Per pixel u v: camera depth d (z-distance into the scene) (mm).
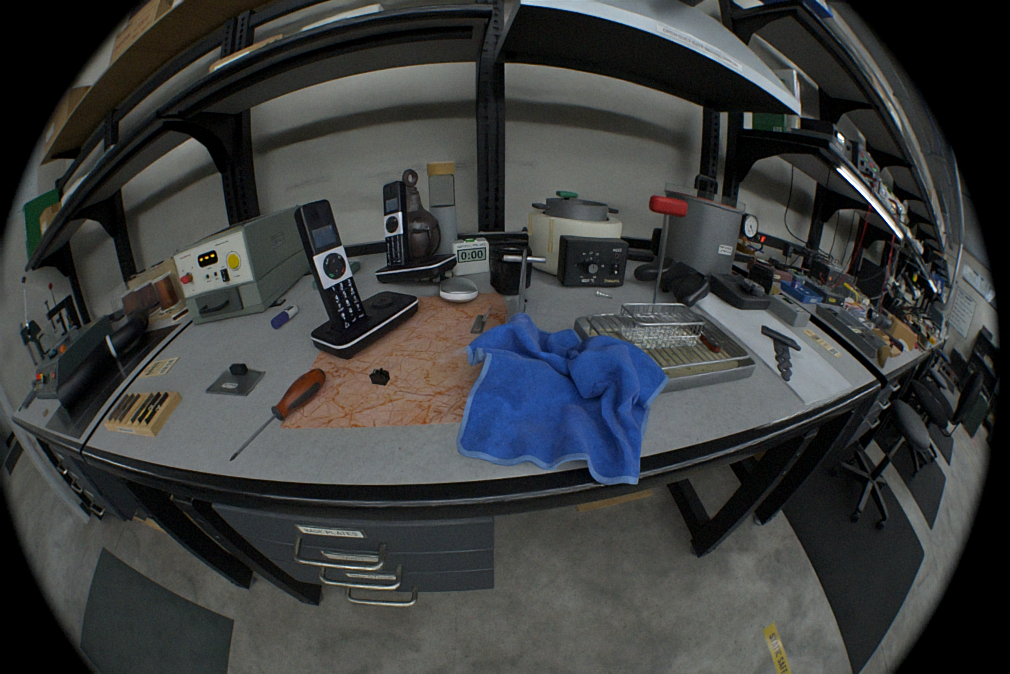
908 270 883
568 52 501
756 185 880
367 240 927
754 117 575
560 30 385
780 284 692
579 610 709
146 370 354
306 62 339
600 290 560
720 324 460
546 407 298
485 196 776
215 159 520
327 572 364
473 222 941
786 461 482
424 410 301
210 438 249
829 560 561
